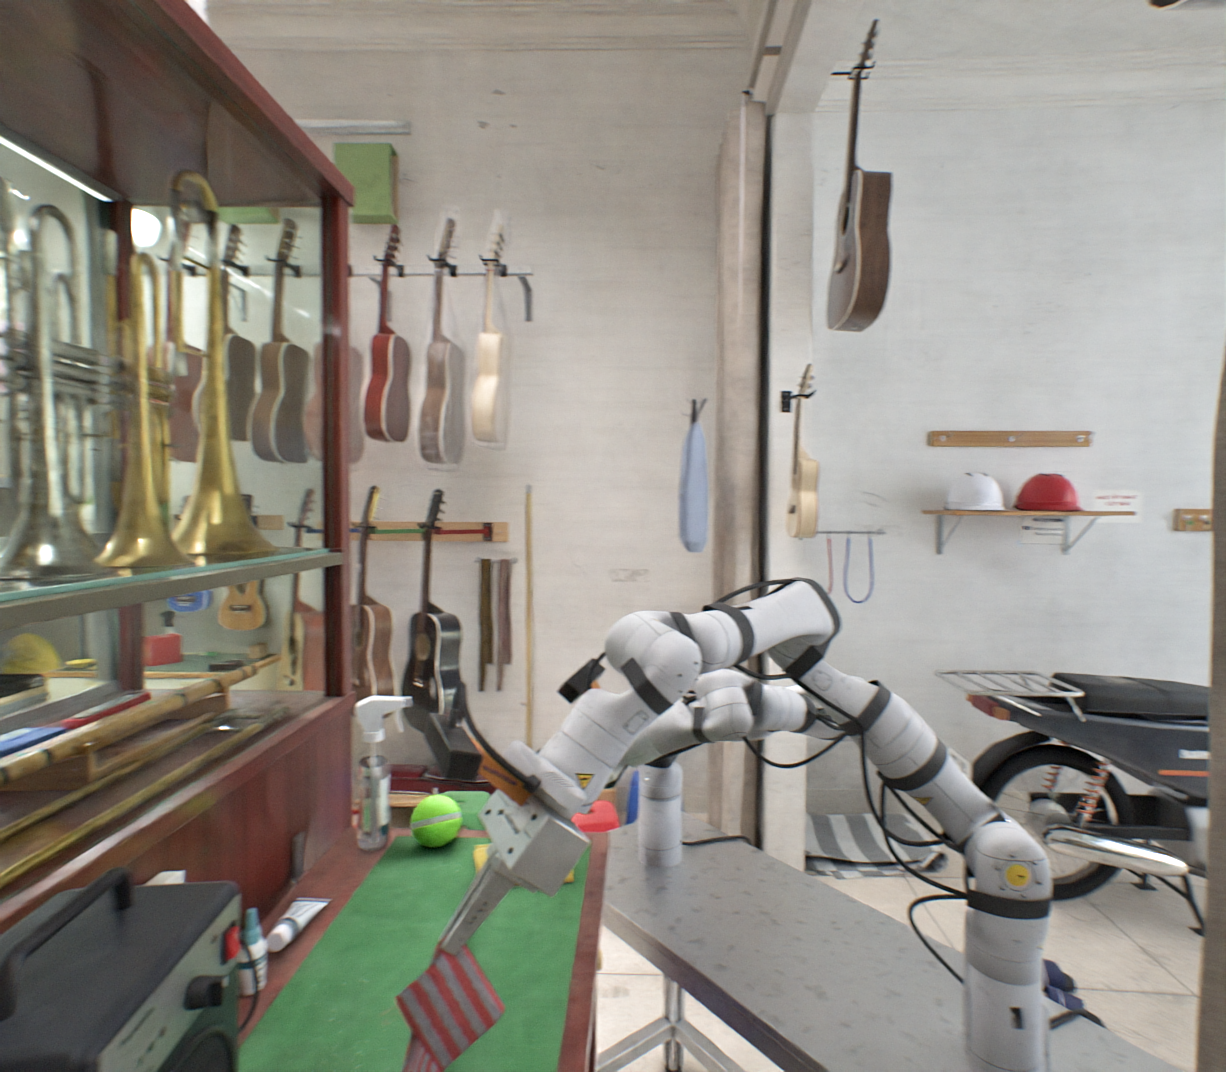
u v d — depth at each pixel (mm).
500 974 902
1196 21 2840
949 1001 1095
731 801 2643
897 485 3206
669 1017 1758
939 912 2477
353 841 1254
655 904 1352
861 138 3166
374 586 3281
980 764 2526
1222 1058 436
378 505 3269
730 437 2736
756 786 2922
